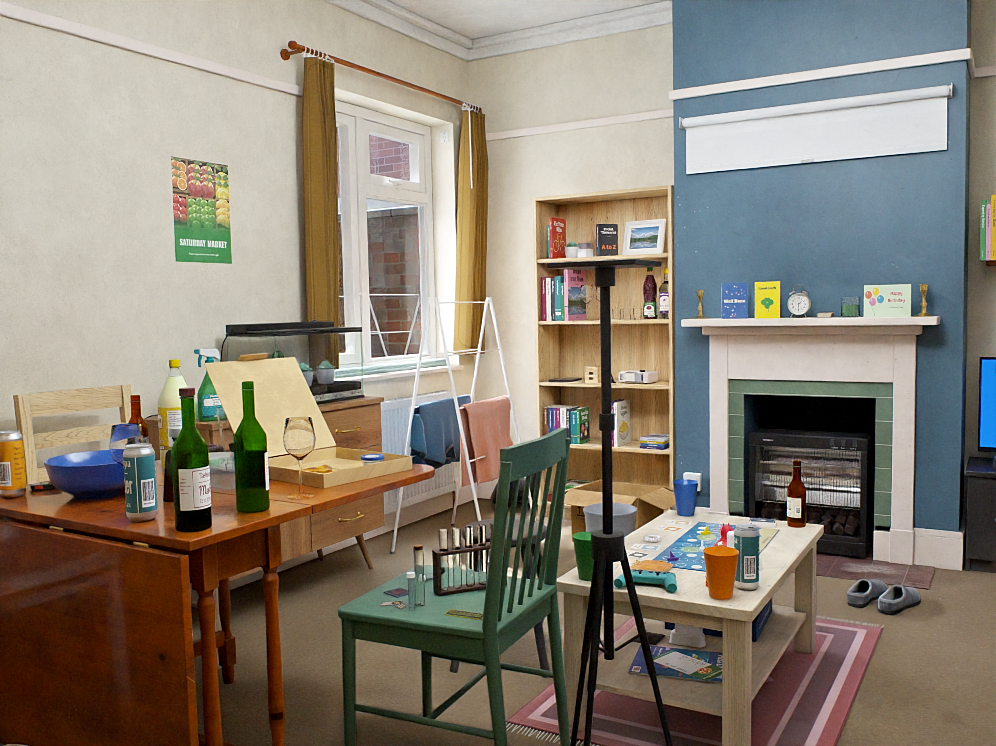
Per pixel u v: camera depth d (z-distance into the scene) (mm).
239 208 3816
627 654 2637
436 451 4358
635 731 2444
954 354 3795
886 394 3937
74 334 3153
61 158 3094
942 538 3858
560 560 4139
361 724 2533
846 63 3926
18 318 2972
